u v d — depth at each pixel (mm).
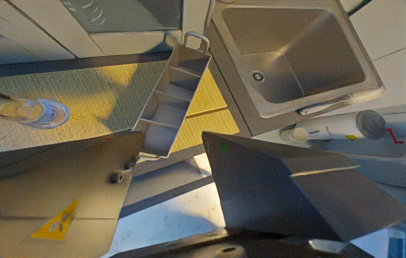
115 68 250
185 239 55
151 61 271
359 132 950
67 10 160
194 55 236
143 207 229
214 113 289
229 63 320
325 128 1145
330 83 558
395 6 601
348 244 1442
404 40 618
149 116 229
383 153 1142
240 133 300
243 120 307
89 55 235
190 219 237
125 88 249
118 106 241
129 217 213
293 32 542
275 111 330
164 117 257
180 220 232
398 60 655
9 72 209
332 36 493
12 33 168
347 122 998
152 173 821
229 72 317
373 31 684
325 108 384
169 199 234
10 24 158
